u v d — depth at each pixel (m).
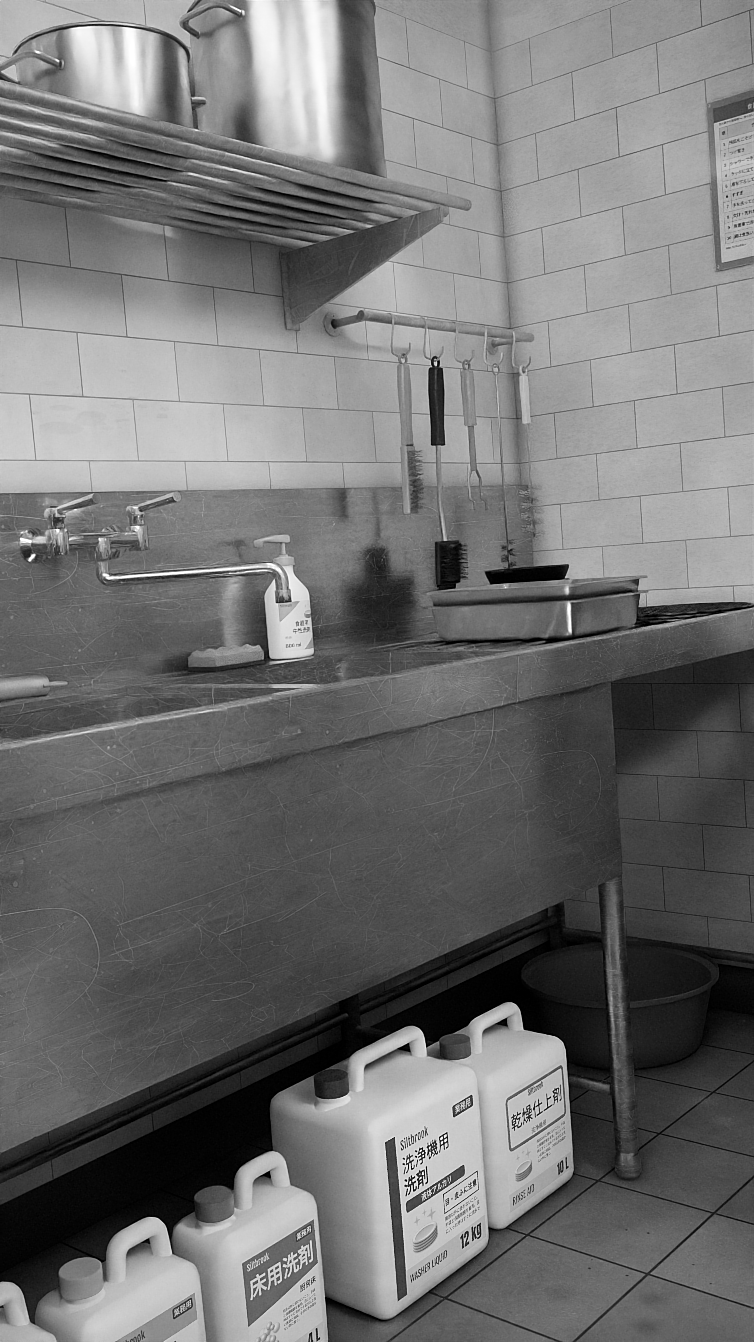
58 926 1.258
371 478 2.620
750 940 2.775
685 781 2.830
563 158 2.845
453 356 2.822
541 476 2.974
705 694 2.777
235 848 1.431
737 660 2.721
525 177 2.911
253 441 2.377
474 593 2.268
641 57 2.702
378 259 2.298
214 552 2.277
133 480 2.171
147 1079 1.339
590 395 2.870
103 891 1.298
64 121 1.670
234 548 2.312
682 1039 2.560
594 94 2.780
